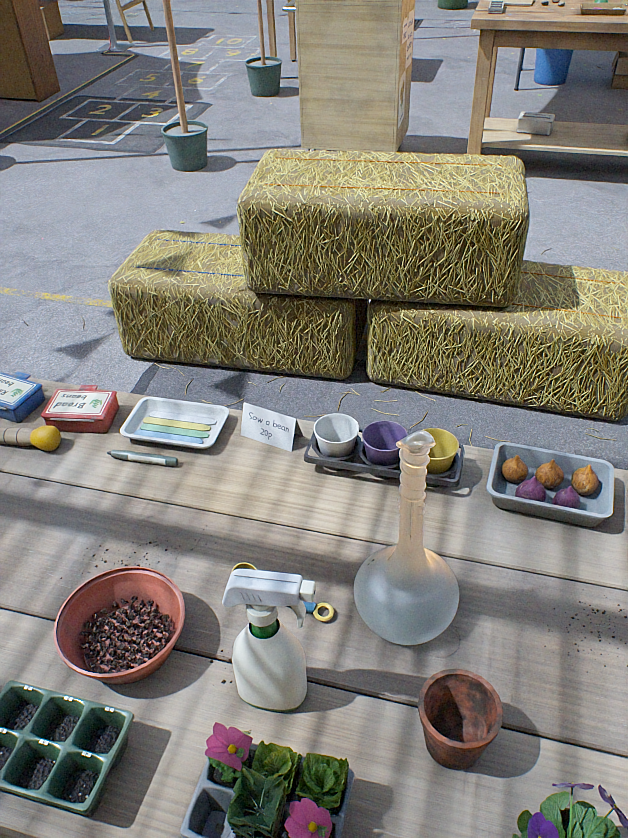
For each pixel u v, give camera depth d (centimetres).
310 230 222.0
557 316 227.8
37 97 527.5
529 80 534.8
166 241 276.2
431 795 77.6
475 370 241.8
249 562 102.4
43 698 82.0
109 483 115.4
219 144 452.2
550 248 334.1
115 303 259.9
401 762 80.4
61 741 81.0
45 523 109.2
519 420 242.9
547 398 239.9
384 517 108.1
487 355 236.3
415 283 227.9
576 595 96.5
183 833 71.3
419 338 240.4
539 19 338.9
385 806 76.9
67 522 109.3
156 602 96.2
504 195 214.6
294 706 84.2
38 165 434.3
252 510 110.0
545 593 96.9
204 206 382.0
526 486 106.0
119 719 81.1
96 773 78.3
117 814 77.1
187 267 259.9
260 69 508.7
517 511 107.6
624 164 408.0
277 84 521.4
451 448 112.3
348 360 255.7
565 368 230.6
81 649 91.7
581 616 94.0
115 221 371.3
